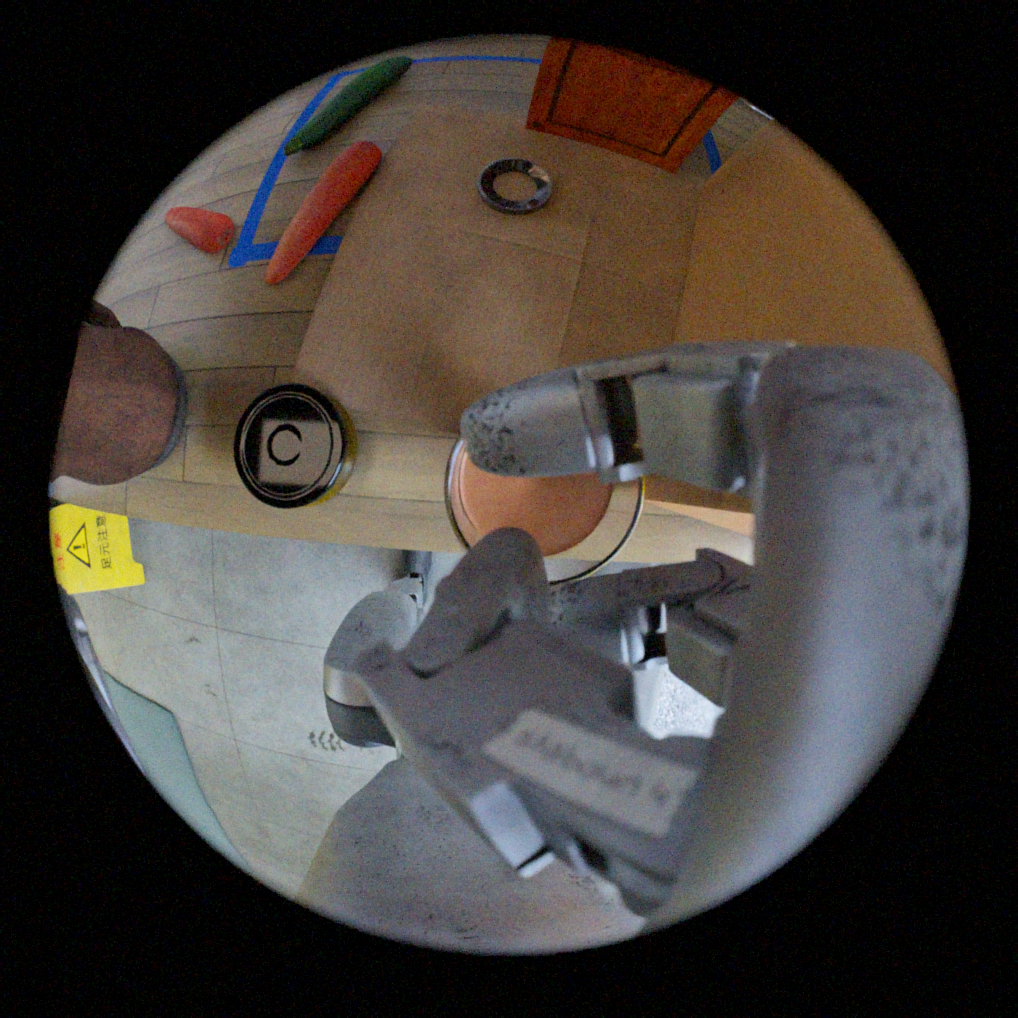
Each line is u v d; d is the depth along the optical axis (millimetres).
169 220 275
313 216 292
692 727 1236
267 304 322
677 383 76
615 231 342
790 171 178
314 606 1116
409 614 618
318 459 282
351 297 325
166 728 1060
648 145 313
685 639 100
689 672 102
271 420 278
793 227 185
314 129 283
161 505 318
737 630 89
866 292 127
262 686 1107
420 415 334
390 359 330
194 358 316
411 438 338
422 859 178
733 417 70
